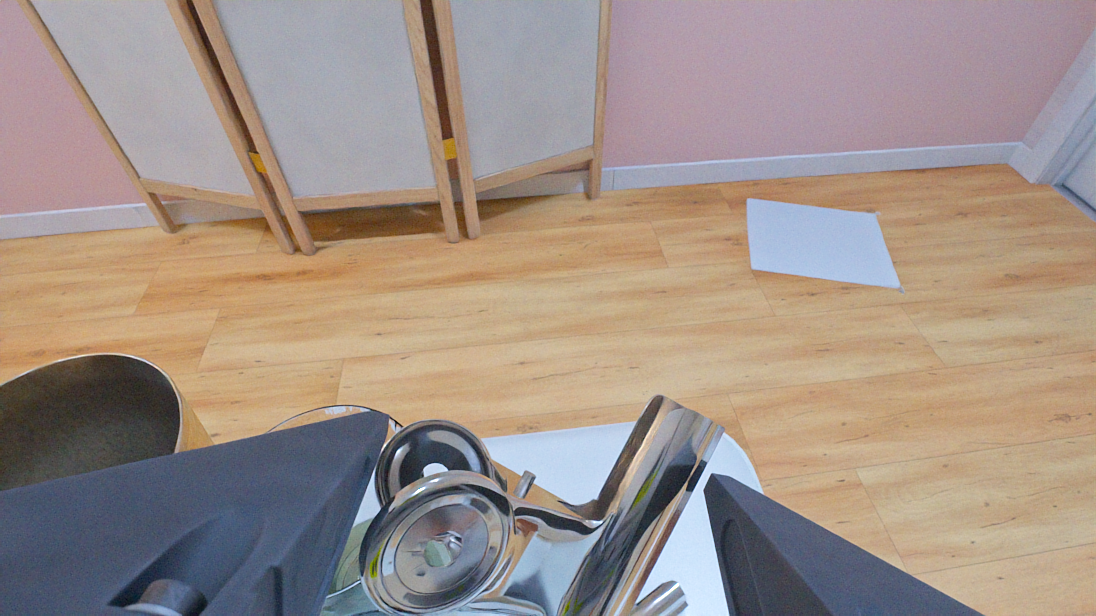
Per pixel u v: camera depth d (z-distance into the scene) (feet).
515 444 1.199
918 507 3.148
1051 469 3.303
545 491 0.361
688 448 0.342
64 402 0.695
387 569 0.264
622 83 4.547
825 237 4.800
